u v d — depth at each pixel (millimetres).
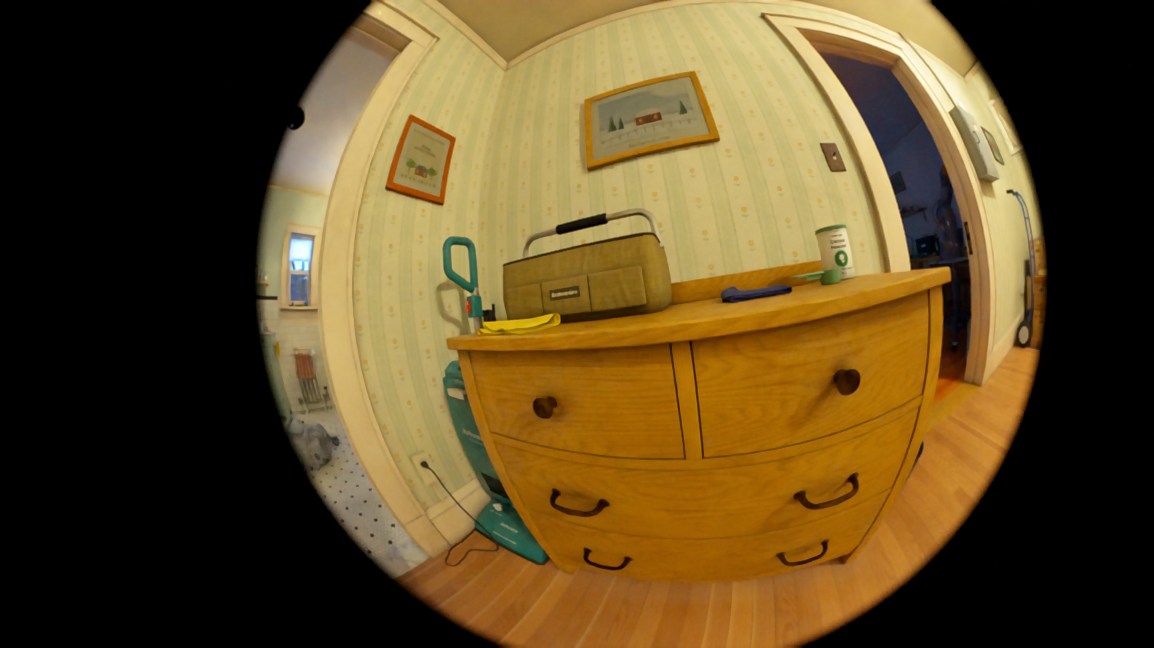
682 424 272
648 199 730
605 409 295
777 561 210
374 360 363
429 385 550
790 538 215
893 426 196
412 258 568
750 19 648
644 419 283
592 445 299
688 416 270
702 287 647
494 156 907
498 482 486
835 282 378
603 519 294
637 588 277
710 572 240
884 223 529
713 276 644
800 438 236
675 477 271
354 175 282
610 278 442
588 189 778
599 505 281
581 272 463
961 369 537
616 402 292
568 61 848
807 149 618
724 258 676
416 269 583
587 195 778
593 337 282
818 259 612
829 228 435
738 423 257
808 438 234
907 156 1733
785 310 235
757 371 256
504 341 315
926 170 1454
